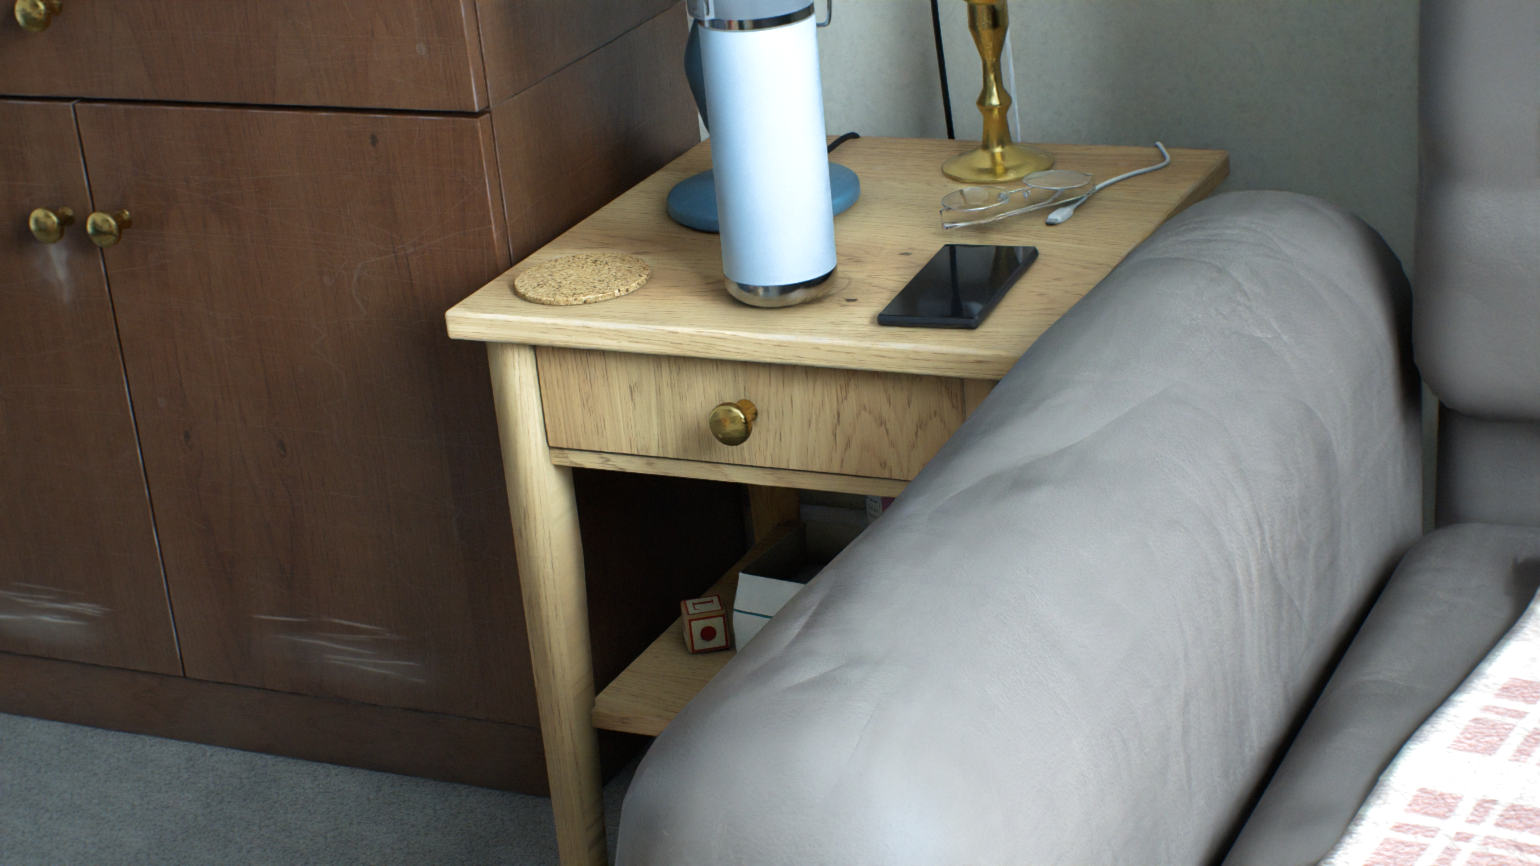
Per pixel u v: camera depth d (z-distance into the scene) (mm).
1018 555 1320
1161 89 2327
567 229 2302
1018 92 2383
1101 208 2134
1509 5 1583
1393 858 1348
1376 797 1399
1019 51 2368
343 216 2259
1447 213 1642
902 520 1368
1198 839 1413
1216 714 1424
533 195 2249
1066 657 1278
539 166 2254
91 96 2324
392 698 2434
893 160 2299
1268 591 1492
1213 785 1429
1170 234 1709
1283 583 1517
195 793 2482
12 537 2558
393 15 2166
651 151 2419
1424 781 1405
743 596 2236
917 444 1962
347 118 2221
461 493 2315
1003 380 1550
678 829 1185
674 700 2206
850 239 2125
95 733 2608
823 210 1979
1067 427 1438
